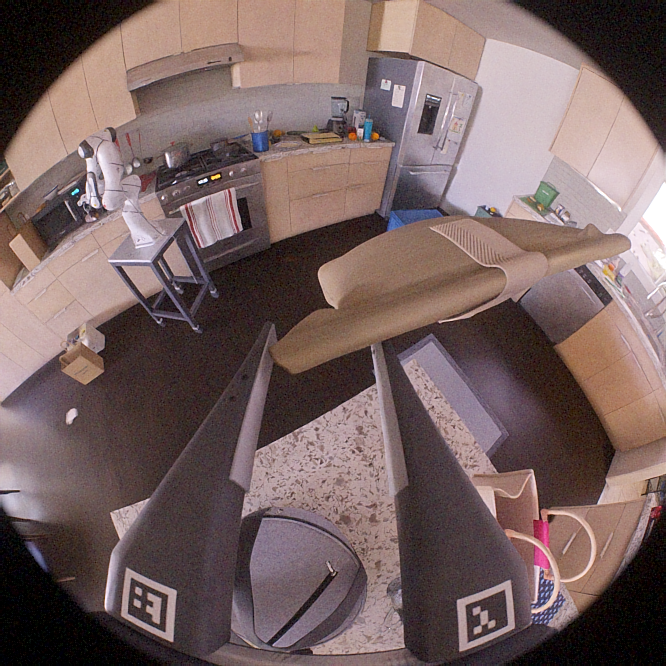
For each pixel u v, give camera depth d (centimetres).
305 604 23.0
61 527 61.6
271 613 21.1
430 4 57.7
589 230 10.3
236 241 182.4
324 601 23.5
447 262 13.2
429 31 84.1
